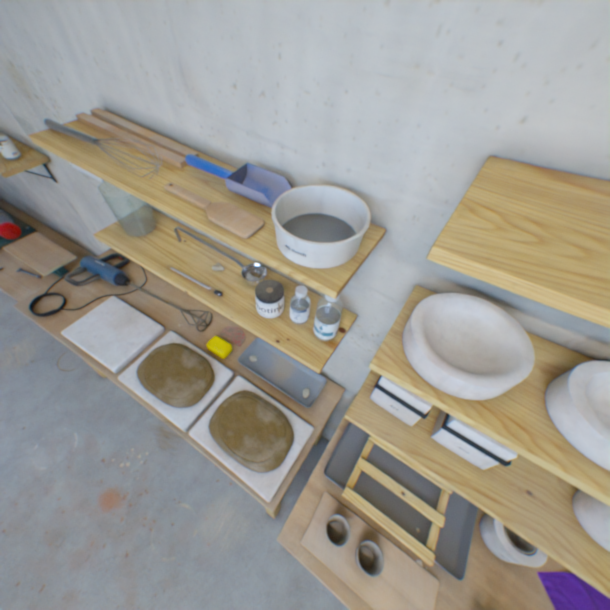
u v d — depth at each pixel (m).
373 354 1.107
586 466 0.552
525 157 0.521
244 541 1.722
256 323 0.977
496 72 0.479
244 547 1.708
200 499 1.830
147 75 0.864
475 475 0.827
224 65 0.715
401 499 1.153
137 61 0.853
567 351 0.684
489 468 0.838
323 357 0.908
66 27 0.928
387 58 0.538
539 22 0.433
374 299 0.920
